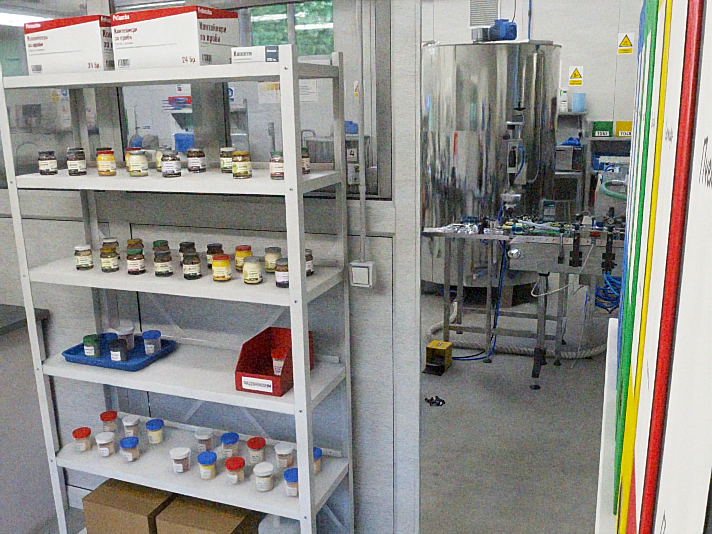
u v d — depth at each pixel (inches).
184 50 72.31
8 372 100.16
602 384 158.31
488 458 127.06
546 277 157.91
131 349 92.61
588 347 173.37
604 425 20.18
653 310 7.54
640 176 14.30
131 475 86.84
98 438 90.39
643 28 19.73
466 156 206.68
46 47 79.19
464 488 117.42
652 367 7.04
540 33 289.86
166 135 369.91
